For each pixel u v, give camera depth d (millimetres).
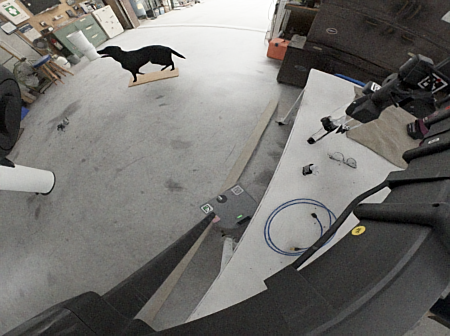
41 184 1136
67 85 1890
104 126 1518
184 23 2512
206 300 389
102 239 1131
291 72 1397
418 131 503
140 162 1366
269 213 493
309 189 514
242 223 1054
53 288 890
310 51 1034
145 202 1249
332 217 479
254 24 2397
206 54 1906
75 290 913
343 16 599
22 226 1121
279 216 488
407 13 379
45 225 1146
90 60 2099
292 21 1793
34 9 982
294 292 50
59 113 1656
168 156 1378
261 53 1903
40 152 1451
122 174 1332
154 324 834
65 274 970
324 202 497
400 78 154
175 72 1743
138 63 1393
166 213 1219
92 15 1703
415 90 136
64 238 1111
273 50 1696
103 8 1707
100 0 1717
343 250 62
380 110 219
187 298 959
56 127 1569
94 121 1552
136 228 1175
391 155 544
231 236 1068
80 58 2243
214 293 400
